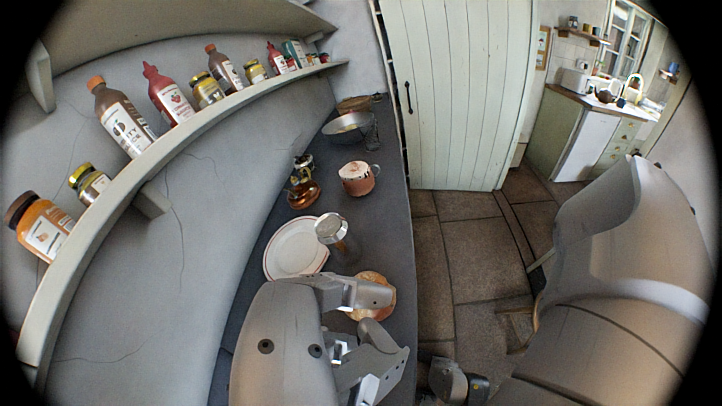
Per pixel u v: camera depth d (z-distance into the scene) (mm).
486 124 889
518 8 274
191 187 317
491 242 1064
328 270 381
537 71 754
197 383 210
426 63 730
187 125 143
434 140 1142
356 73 1203
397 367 69
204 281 328
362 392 58
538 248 880
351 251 330
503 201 1226
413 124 1096
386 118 854
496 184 1286
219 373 257
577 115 596
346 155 689
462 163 1209
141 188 136
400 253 358
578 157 787
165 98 172
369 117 750
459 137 1048
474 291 913
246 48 417
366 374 60
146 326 162
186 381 189
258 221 545
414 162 1365
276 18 388
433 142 1158
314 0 677
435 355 746
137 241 185
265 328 51
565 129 768
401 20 563
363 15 793
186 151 295
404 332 257
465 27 484
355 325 288
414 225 1376
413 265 332
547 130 992
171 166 262
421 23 547
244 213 488
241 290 408
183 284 271
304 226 473
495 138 934
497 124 852
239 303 381
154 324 179
